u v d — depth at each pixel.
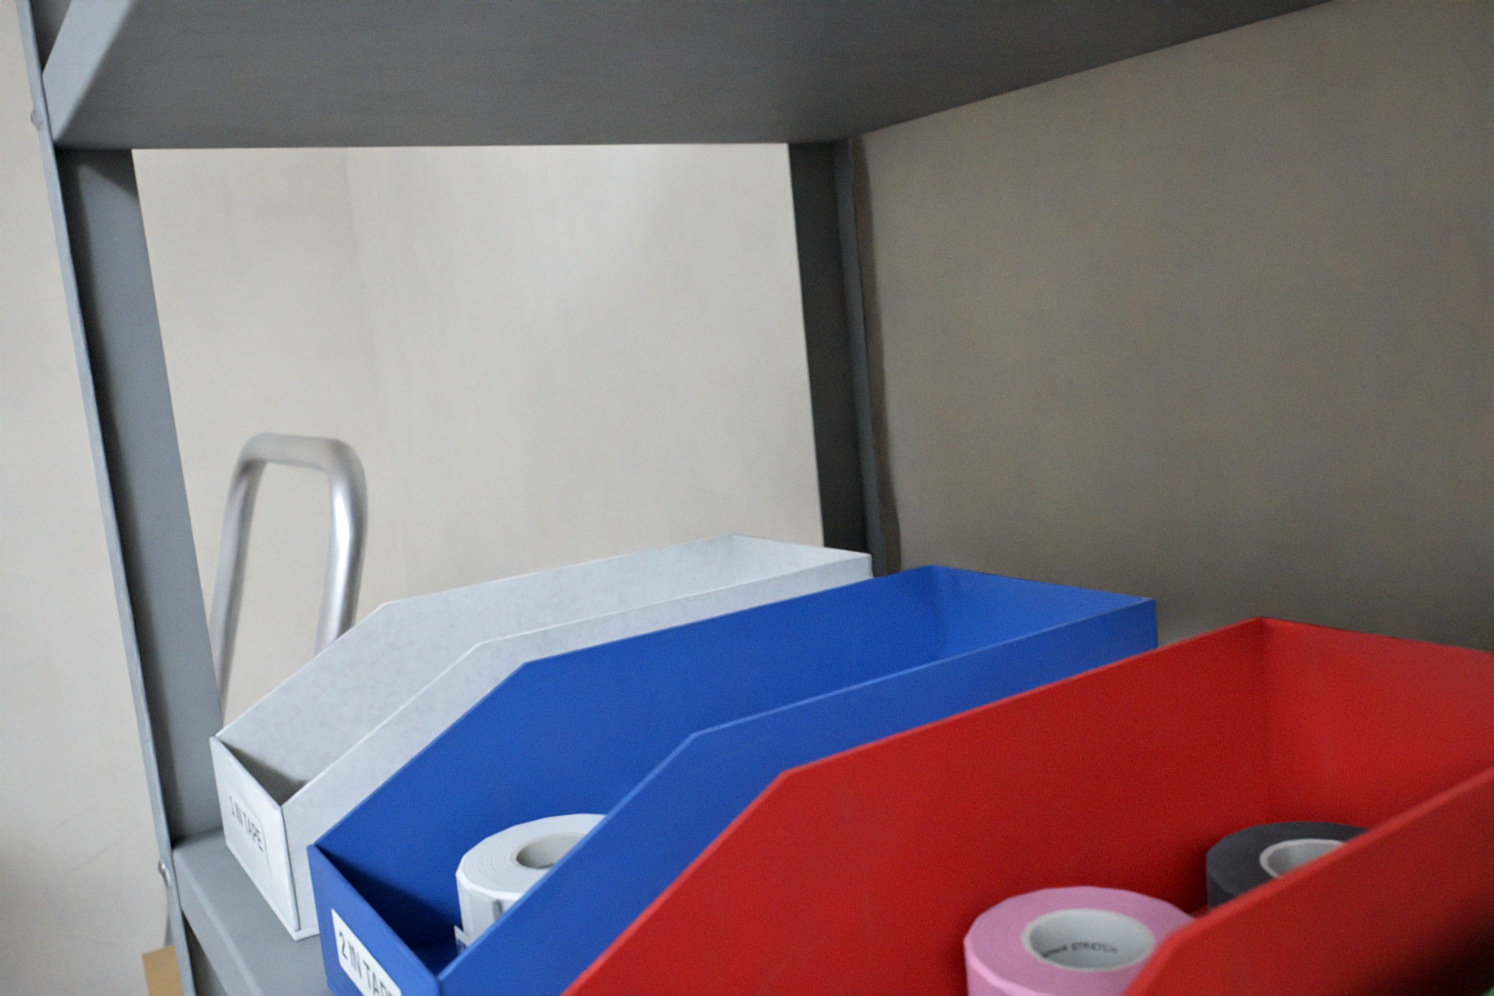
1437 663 0.402
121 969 1.587
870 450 0.826
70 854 1.547
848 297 0.820
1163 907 0.345
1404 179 0.525
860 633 0.579
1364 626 0.571
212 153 1.584
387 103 0.541
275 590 1.659
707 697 0.536
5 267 1.471
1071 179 0.671
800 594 0.619
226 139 0.588
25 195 1.477
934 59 0.563
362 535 0.821
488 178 1.302
